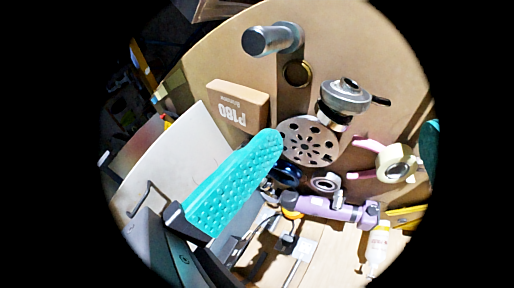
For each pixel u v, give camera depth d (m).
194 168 0.242
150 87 0.600
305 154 0.186
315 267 0.292
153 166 0.161
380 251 0.185
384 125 0.100
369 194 0.196
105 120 1.868
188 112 0.213
